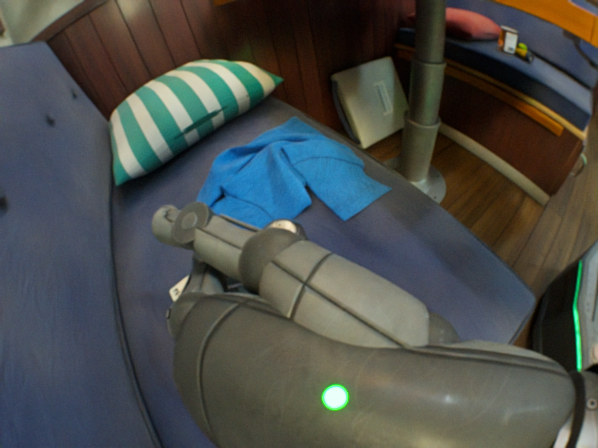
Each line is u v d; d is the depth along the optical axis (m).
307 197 0.306
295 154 0.326
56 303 0.154
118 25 0.430
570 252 0.578
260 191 0.339
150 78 0.597
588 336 0.247
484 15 0.726
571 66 0.482
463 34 0.667
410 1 0.832
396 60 1.039
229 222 0.100
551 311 0.412
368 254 0.259
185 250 0.308
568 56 0.467
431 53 0.491
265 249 0.077
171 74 0.464
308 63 0.858
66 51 0.378
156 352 0.228
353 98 0.960
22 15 0.203
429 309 0.214
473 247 0.244
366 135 1.038
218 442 0.056
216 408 0.051
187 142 0.424
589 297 0.292
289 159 0.326
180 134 0.398
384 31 0.906
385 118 1.049
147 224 0.365
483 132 0.858
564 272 0.448
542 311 0.457
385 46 0.970
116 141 0.377
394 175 0.331
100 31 0.409
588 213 0.629
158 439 0.167
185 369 0.058
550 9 0.065
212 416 0.053
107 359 0.177
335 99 0.971
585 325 0.265
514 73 0.574
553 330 0.370
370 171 0.338
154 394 0.199
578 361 0.242
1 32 0.159
